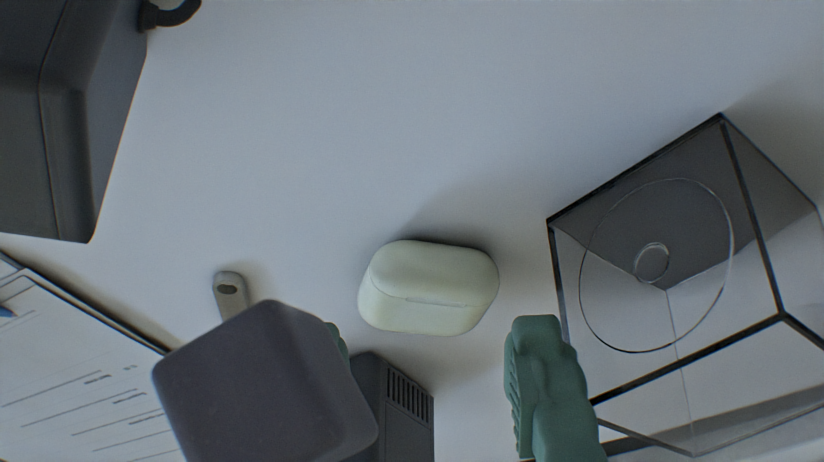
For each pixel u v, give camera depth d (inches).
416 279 11.45
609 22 8.74
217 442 4.37
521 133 10.19
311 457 4.30
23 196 6.66
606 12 8.63
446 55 9.13
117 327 13.67
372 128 10.07
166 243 11.94
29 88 5.66
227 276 12.50
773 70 9.30
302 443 4.27
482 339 14.50
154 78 9.26
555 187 11.07
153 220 11.48
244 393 4.40
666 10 8.59
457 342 14.57
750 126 10.11
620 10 8.60
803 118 9.98
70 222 6.98
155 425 17.04
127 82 7.74
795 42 8.93
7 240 11.80
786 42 8.93
